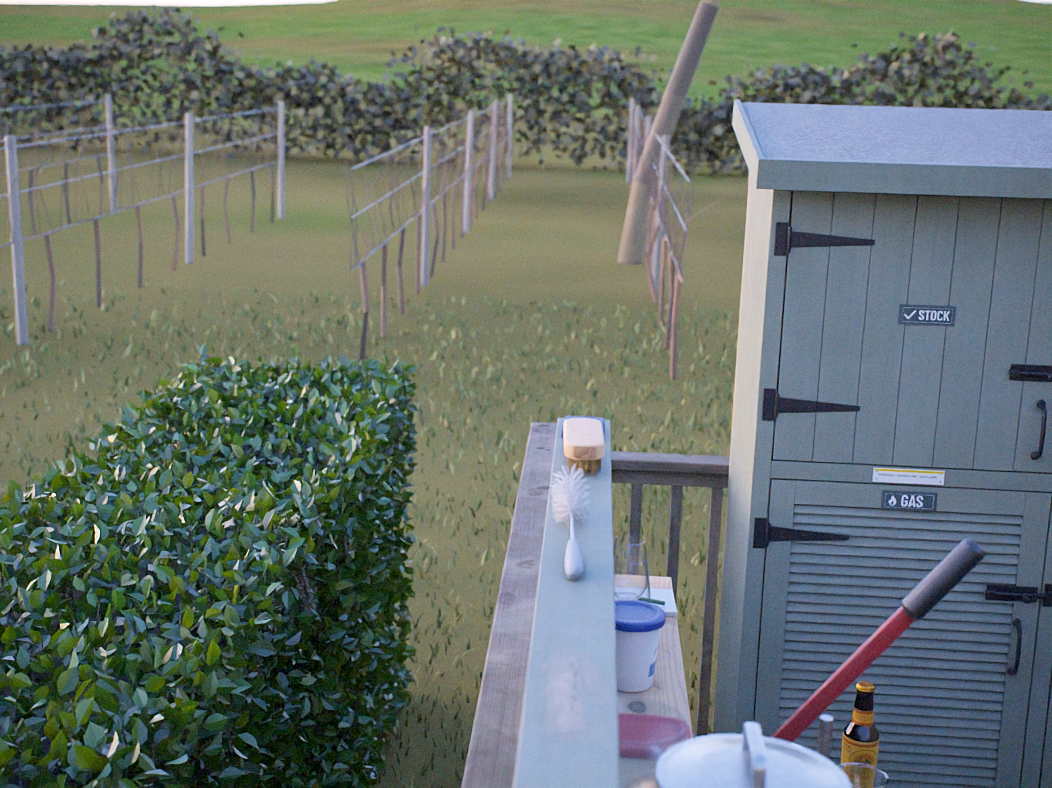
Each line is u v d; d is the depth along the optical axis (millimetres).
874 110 3905
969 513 3640
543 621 1615
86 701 2208
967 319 3520
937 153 3435
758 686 3763
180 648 2482
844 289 3520
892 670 3739
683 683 2145
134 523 3035
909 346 3543
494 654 2577
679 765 1329
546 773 1275
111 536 3115
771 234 3500
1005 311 3511
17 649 2647
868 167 3305
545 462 3803
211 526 3116
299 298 13051
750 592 3707
